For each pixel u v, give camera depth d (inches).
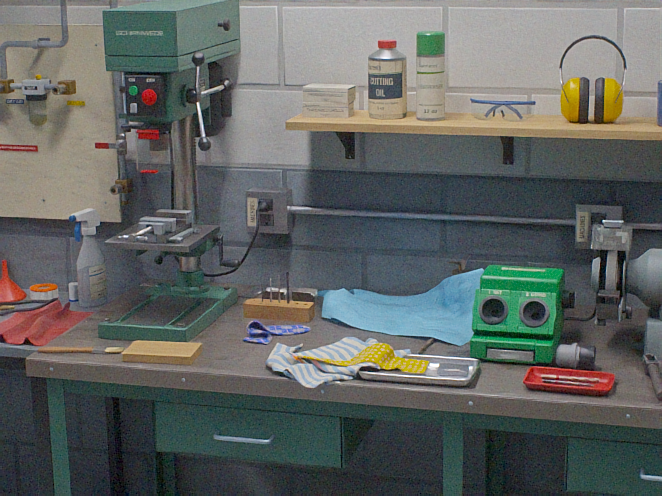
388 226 128.64
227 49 123.85
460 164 125.27
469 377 106.02
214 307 121.71
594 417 100.51
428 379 104.35
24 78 133.81
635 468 102.32
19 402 144.73
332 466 109.19
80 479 145.02
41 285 137.39
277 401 108.77
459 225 126.72
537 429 103.36
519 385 104.30
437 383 104.34
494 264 126.77
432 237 127.73
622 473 102.69
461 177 125.60
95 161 133.94
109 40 113.59
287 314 121.40
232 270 127.71
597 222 118.90
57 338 117.69
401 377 104.88
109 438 140.76
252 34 127.60
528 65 121.36
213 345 115.09
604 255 123.70
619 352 111.55
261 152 130.31
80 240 137.91
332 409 107.62
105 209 134.94
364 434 115.61
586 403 100.42
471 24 121.84
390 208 128.15
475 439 131.61
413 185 126.99
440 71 118.24
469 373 106.92
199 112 116.77
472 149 124.62
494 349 111.61
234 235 133.17
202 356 112.31
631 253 122.95
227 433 111.05
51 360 112.01
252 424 110.22
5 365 124.19
